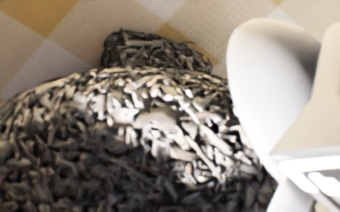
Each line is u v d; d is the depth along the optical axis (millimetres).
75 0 167
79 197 129
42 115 129
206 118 125
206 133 125
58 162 127
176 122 123
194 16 180
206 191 128
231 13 182
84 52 178
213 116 126
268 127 111
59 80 133
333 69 102
